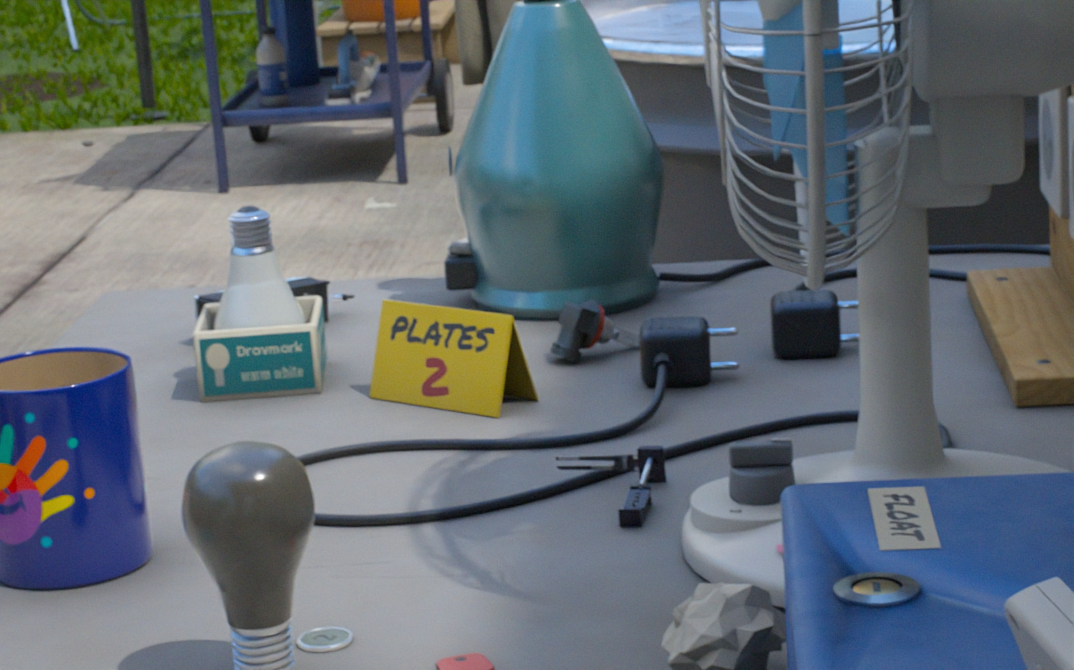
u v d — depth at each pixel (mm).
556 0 1617
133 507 1194
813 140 993
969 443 1310
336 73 6668
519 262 1620
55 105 7603
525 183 1596
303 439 1398
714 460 1310
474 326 1428
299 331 1479
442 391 1438
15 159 6731
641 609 1105
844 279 1683
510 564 1174
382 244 5356
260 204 5884
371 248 5324
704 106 1951
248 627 1035
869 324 1130
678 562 1162
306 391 1489
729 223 1965
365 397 1475
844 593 843
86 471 1170
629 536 1202
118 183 6277
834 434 1341
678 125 1967
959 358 1472
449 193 5861
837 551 888
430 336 1447
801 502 944
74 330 1687
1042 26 1052
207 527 1012
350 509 1271
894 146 1024
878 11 1183
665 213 2002
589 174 1595
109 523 1182
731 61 1010
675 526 1212
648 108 1989
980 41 1057
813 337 1485
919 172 1106
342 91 6037
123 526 1189
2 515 1178
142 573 1196
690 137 1955
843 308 1498
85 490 1171
